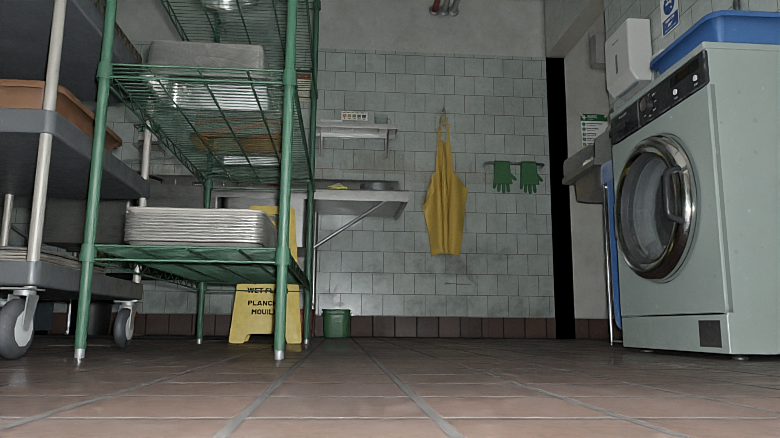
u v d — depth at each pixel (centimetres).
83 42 166.4
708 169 166.9
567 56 500.0
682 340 178.0
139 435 42.1
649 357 168.4
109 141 189.3
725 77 169.0
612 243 278.3
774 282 160.2
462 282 463.1
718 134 166.0
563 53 491.1
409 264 462.5
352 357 151.8
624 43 328.9
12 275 129.6
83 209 385.4
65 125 141.9
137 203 389.0
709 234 165.8
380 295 457.1
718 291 161.3
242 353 167.5
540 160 483.6
